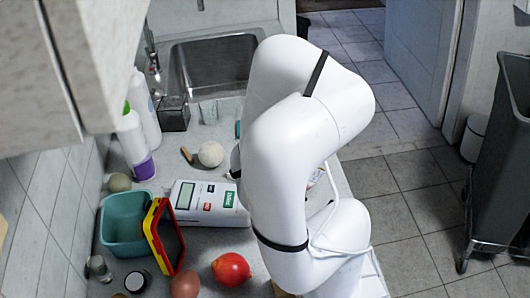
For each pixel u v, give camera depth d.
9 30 0.157
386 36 3.082
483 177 1.658
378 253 1.899
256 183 0.431
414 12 2.512
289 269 0.495
